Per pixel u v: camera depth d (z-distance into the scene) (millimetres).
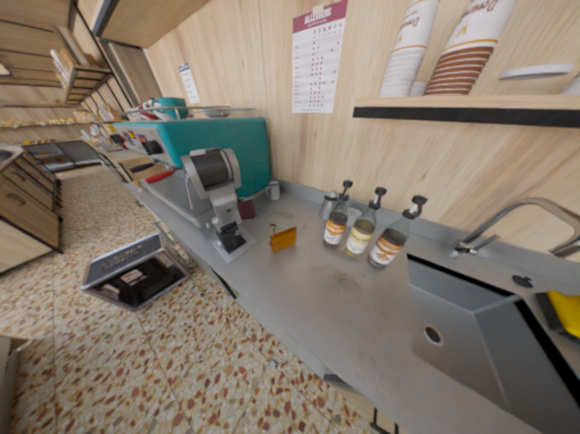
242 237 595
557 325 321
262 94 680
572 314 320
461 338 455
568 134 302
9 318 1031
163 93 1148
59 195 2823
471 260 503
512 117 215
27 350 885
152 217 2157
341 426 678
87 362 852
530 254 434
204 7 601
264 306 391
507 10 208
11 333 955
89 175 3836
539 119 202
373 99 302
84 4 1098
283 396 762
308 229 654
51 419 672
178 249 1638
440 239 568
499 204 428
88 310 1096
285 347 938
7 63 2221
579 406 249
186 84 932
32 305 1113
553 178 344
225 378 817
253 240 586
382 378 276
